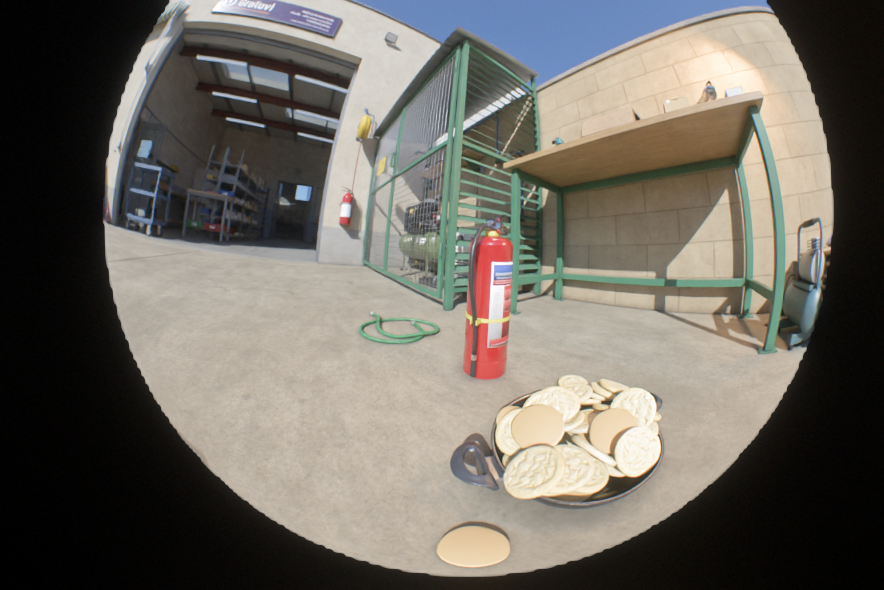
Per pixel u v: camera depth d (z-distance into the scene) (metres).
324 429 0.253
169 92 1.988
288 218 11.147
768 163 0.344
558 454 0.172
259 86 4.250
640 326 0.815
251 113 5.383
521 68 1.876
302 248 4.828
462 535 0.094
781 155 0.479
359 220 2.917
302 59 2.853
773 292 0.295
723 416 0.159
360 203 2.947
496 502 0.155
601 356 0.597
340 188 2.789
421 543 0.076
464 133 2.835
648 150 0.885
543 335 0.828
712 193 0.850
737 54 0.610
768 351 0.233
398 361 0.570
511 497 0.163
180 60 1.906
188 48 1.910
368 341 0.674
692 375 0.355
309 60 2.911
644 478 0.118
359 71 3.023
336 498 0.120
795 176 0.399
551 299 1.507
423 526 0.107
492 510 0.141
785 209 0.467
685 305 0.887
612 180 1.304
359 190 2.953
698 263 0.874
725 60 0.698
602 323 0.924
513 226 1.252
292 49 2.507
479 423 0.338
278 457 0.148
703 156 0.813
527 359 0.624
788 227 0.443
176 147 2.973
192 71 2.615
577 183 1.498
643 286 1.109
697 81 0.889
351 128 2.929
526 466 0.174
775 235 0.320
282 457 0.152
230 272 1.137
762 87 0.516
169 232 2.136
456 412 0.371
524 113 2.110
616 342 0.689
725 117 0.497
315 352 0.522
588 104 1.555
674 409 0.264
